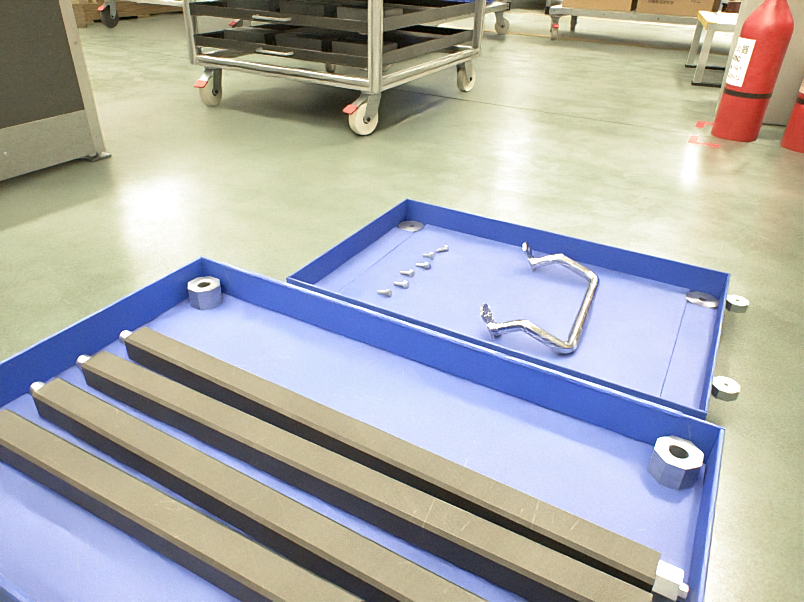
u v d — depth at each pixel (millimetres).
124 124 1851
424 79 2553
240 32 1967
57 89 1421
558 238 1122
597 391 566
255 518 449
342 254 1079
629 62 3051
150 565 445
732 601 557
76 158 1569
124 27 3640
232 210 1305
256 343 688
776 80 1796
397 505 461
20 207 1288
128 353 647
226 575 412
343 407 599
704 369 848
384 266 1086
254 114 1992
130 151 1630
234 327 714
